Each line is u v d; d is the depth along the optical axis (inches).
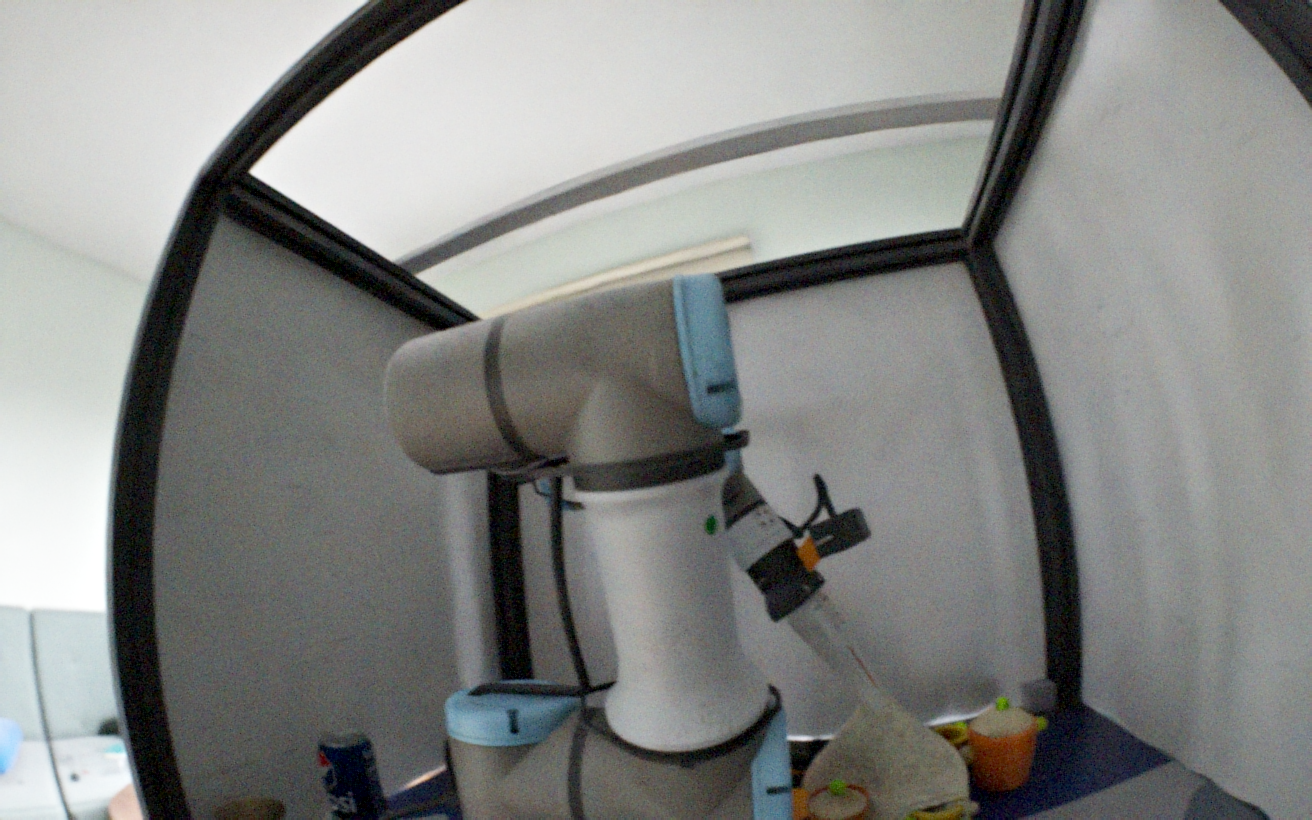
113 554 8.20
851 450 24.70
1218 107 4.49
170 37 21.21
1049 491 18.95
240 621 13.26
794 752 18.61
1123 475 13.57
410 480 24.10
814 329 26.67
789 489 25.34
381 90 39.52
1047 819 9.14
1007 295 21.33
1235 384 6.98
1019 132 13.68
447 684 22.98
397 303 23.83
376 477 21.81
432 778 19.32
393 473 23.01
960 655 20.39
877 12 34.59
